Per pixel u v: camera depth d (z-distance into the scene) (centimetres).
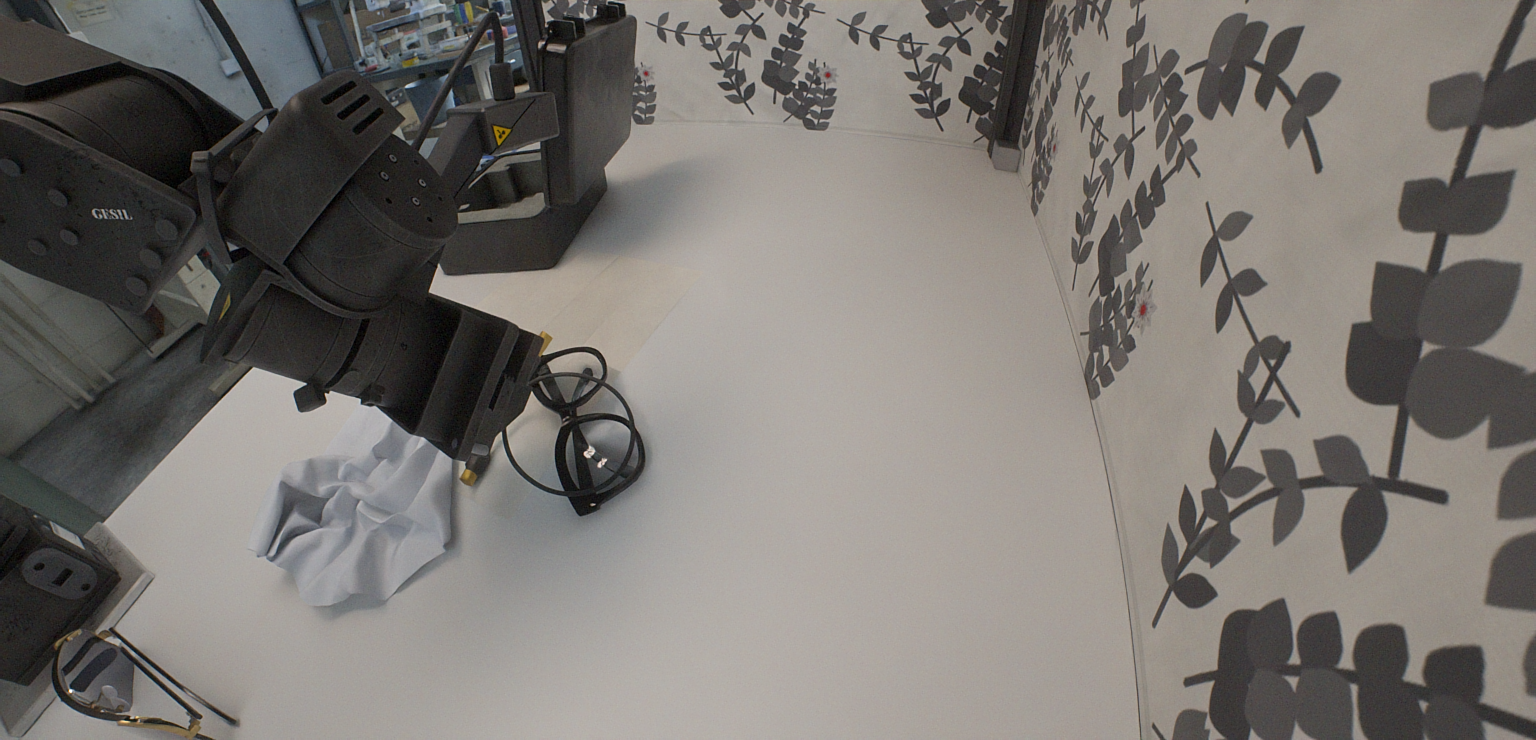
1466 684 6.6
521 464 33.3
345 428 34.6
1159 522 24.1
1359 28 11.3
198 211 10.1
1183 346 24.5
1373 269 11.7
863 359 40.5
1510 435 6.9
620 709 22.3
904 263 50.4
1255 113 18.0
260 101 13.7
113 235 8.9
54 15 58.0
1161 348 27.0
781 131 79.3
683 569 28.2
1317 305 14.4
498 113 19.5
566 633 25.1
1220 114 20.9
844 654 24.6
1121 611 24.8
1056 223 50.0
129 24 124.1
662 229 56.1
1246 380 18.6
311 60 219.0
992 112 70.2
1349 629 10.5
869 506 31.1
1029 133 62.8
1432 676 7.5
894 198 61.0
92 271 9.1
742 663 24.3
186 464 31.4
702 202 60.6
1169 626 20.6
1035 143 59.6
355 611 24.5
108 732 15.9
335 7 192.2
